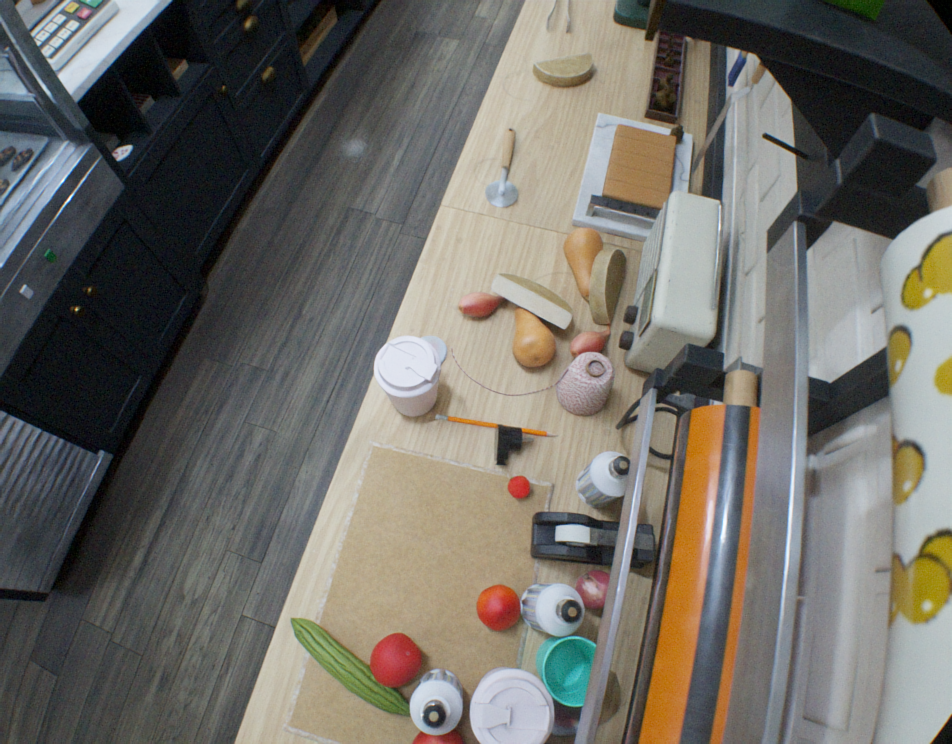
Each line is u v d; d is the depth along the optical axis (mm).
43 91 1066
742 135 834
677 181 952
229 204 1953
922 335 162
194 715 1384
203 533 1600
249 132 1939
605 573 662
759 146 764
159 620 1491
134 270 1514
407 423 781
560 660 647
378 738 611
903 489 155
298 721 618
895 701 126
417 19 2675
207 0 1493
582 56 1087
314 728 615
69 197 1204
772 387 225
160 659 1445
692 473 350
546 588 599
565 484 742
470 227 931
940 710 107
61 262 1236
